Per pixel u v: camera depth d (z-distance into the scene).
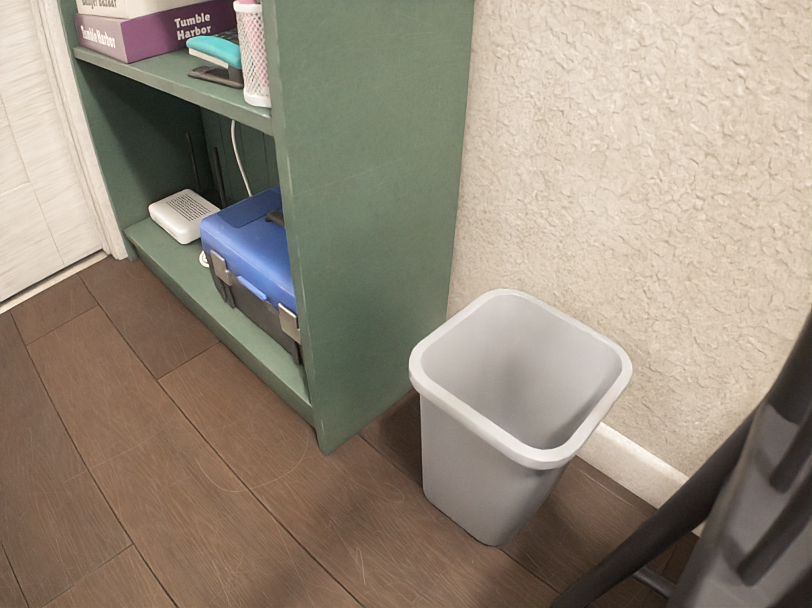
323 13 0.387
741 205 0.428
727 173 0.425
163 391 0.839
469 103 0.603
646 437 0.653
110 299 1.017
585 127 0.512
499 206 0.653
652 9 0.396
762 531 0.201
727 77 0.380
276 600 0.590
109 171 0.968
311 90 0.421
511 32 0.513
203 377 0.866
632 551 0.406
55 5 0.740
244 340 0.808
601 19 0.436
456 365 0.625
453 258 0.764
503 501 0.545
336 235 0.538
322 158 0.470
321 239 0.524
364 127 0.489
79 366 0.874
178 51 0.665
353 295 0.611
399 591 0.604
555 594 0.596
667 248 0.511
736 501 0.216
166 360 0.893
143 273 1.084
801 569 0.184
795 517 0.152
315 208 0.496
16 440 0.742
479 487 0.564
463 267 0.758
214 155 0.973
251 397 0.836
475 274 0.747
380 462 0.750
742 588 0.182
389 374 0.773
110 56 0.676
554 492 0.710
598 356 0.572
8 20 0.736
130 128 0.956
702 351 0.534
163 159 1.050
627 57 0.439
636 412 0.647
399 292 0.683
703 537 0.260
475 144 0.630
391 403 0.826
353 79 0.448
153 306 1.002
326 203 0.504
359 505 0.697
